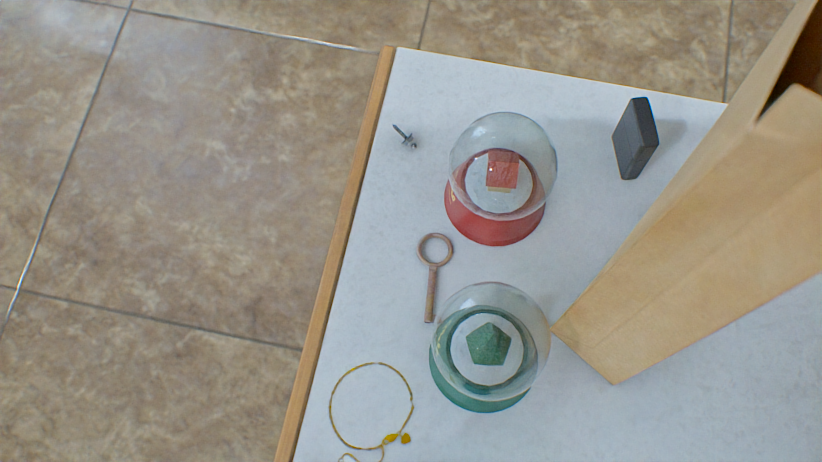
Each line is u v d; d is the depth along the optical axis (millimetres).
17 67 1607
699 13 1628
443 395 514
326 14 1641
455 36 1617
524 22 1626
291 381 1378
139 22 1641
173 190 1508
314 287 1437
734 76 1575
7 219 1492
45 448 1345
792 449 499
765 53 351
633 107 522
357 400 514
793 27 274
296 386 518
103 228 1483
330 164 1522
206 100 1574
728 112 325
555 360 521
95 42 1625
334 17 1638
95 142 1546
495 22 1628
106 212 1494
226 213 1490
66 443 1347
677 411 509
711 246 323
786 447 500
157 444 1345
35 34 1634
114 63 1607
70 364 1394
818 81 358
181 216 1489
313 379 521
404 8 1643
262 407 1364
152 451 1341
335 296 539
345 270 545
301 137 1543
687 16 1626
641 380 516
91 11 1651
